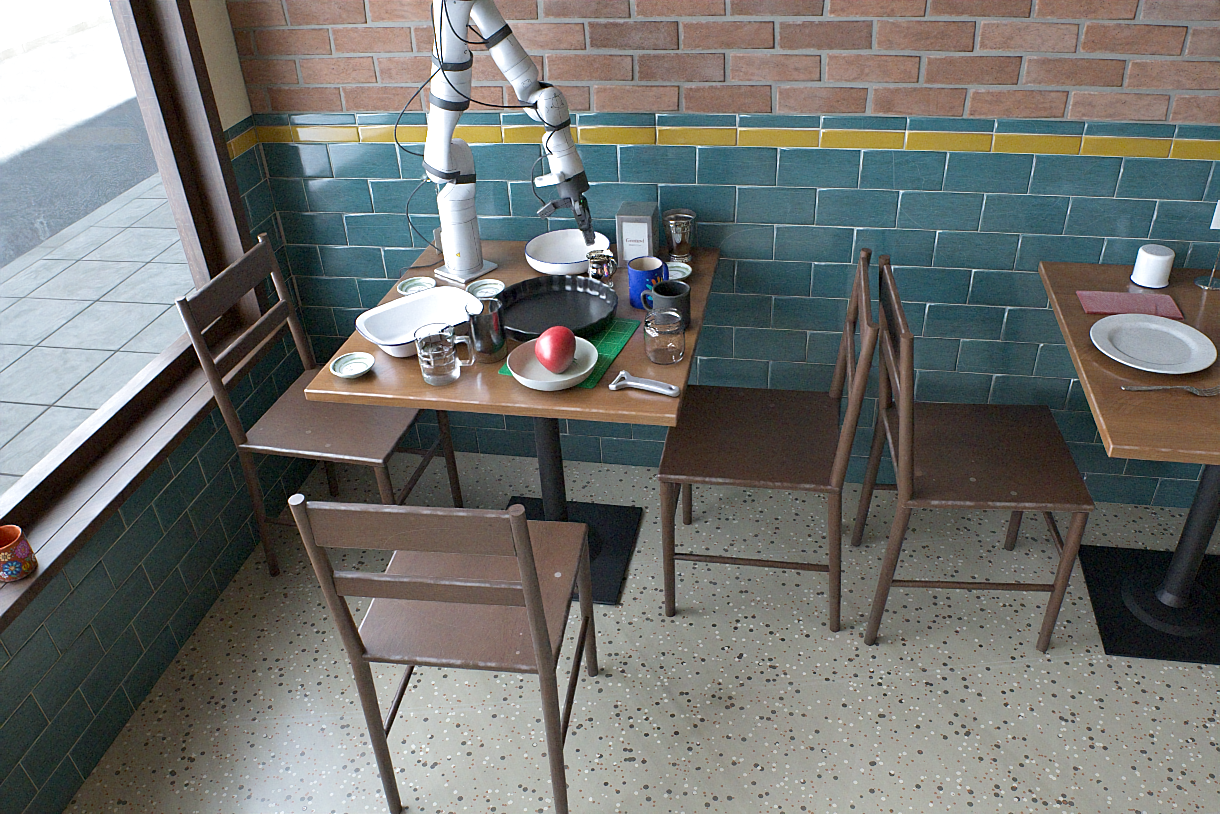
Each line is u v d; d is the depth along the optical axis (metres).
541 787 2.040
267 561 2.611
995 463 2.151
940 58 2.148
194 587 2.467
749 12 2.177
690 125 2.352
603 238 2.490
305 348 2.638
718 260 2.477
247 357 2.556
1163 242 2.270
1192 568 2.256
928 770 2.019
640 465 2.973
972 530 2.648
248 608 2.541
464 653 1.764
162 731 2.208
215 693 2.299
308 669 2.351
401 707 2.240
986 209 2.317
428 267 2.503
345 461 2.316
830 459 2.198
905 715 2.143
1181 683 2.162
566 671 2.307
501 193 2.557
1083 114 2.149
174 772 2.110
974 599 2.429
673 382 1.966
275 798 2.044
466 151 2.290
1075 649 2.269
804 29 2.175
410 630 1.819
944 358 2.562
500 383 1.999
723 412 2.383
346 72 2.453
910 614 2.399
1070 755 2.025
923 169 2.295
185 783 2.084
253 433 2.416
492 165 2.516
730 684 2.247
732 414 2.373
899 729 2.112
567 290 2.323
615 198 2.499
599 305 2.246
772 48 2.213
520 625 1.816
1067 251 2.332
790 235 2.459
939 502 2.053
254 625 2.487
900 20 2.123
